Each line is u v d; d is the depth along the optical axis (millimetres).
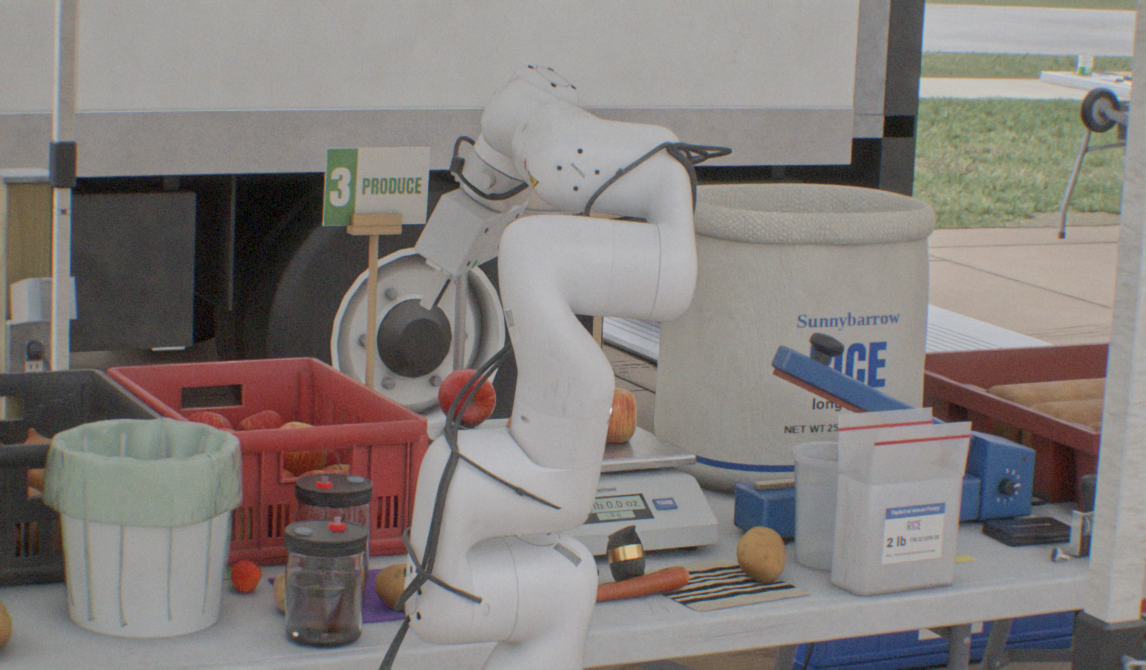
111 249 5830
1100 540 1899
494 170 2582
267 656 2727
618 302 2182
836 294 3470
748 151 6518
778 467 3490
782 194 3721
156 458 2910
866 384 3518
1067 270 10493
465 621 2214
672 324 3560
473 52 6120
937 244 11022
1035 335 8975
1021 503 3435
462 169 2612
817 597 3050
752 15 6450
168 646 2741
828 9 6549
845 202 3734
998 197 12492
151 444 2907
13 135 5639
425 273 6279
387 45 6015
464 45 6106
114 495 2723
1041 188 12872
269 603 2917
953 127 15777
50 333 4771
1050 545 3333
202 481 2752
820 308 3462
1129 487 1876
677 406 3550
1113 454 1880
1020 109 16923
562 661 2256
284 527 3066
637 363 8133
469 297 6364
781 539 3128
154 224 5866
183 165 5838
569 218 2188
